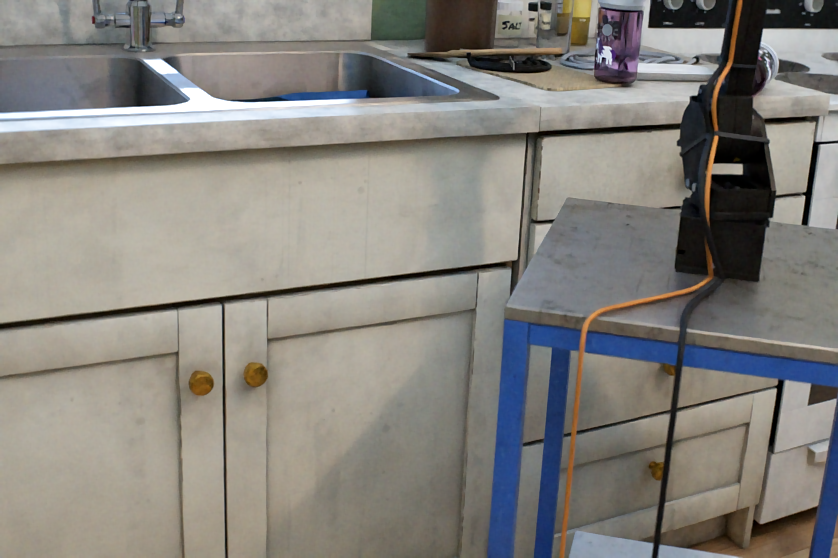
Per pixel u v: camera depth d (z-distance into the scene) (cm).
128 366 135.9
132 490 140.6
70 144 122.2
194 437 142.2
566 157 159.0
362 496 159.2
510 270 160.8
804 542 210.6
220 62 178.7
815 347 103.6
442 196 151.6
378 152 144.9
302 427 151.0
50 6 175.2
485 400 164.9
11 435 130.6
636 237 133.9
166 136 127.5
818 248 134.4
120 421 137.3
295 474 152.4
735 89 121.1
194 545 146.4
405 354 156.4
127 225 130.4
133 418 138.1
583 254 126.2
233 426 144.7
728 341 105.2
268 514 151.9
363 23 203.7
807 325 108.9
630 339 107.3
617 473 182.7
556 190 159.7
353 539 160.4
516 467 113.3
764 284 120.1
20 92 164.0
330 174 142.2
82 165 125.9
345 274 147.2
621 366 175.5
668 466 105.7
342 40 202.6
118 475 139.0
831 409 206.4
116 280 131.5
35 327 128.3
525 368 110.4
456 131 147.1
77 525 137.9
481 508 170.2
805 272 125.1
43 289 127.3
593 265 122.6
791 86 186.6
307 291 146.2
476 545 171.7
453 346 160.2
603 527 183.4
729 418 192.1
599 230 135.7
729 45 118.5
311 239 143.3
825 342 104.8
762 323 108.6
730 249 120.6
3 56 162.8
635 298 113.2
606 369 174.0
